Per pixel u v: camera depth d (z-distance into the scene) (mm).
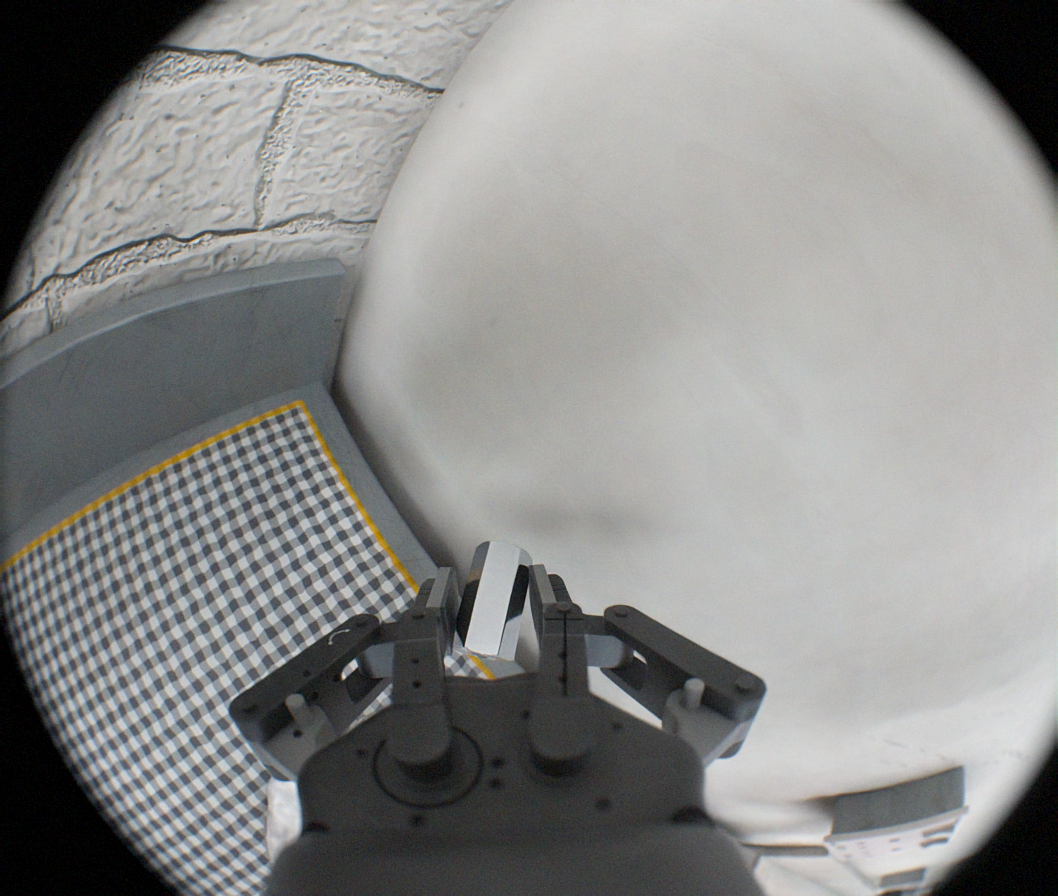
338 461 204
